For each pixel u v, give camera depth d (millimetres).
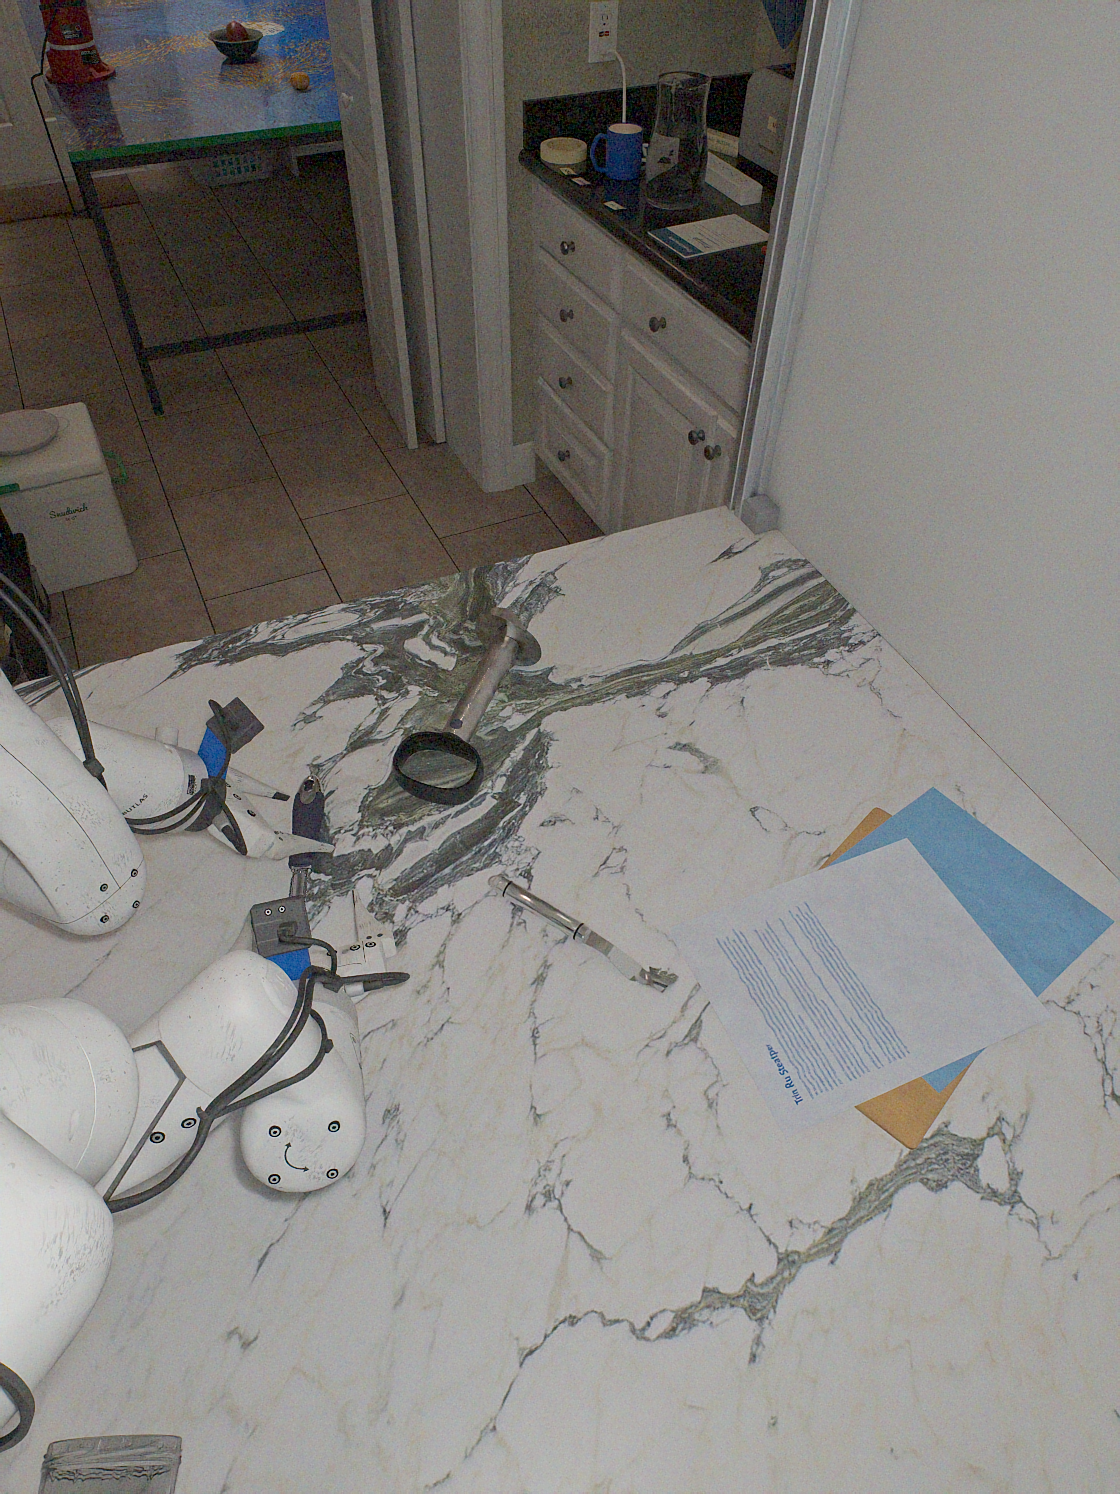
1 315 3734
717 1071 852
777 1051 861
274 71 3209
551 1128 817
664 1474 662
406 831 1023
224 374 3447
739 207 2105
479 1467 663
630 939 939
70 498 2467
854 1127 821
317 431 3199
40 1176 318
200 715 1132
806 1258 753
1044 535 954
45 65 3224
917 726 1134
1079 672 963
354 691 1161
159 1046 541
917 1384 698
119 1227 762
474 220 2400
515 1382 696
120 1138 432
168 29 3557
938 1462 668
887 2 944
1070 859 1009
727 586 1303
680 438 2104
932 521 1094
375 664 1193
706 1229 766
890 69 965
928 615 1145
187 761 825
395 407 3140
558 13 2184
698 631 1241
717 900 970
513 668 1191
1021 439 947
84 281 3947
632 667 1195
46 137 4563
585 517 2894
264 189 4657
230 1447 669
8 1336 289
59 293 3870
